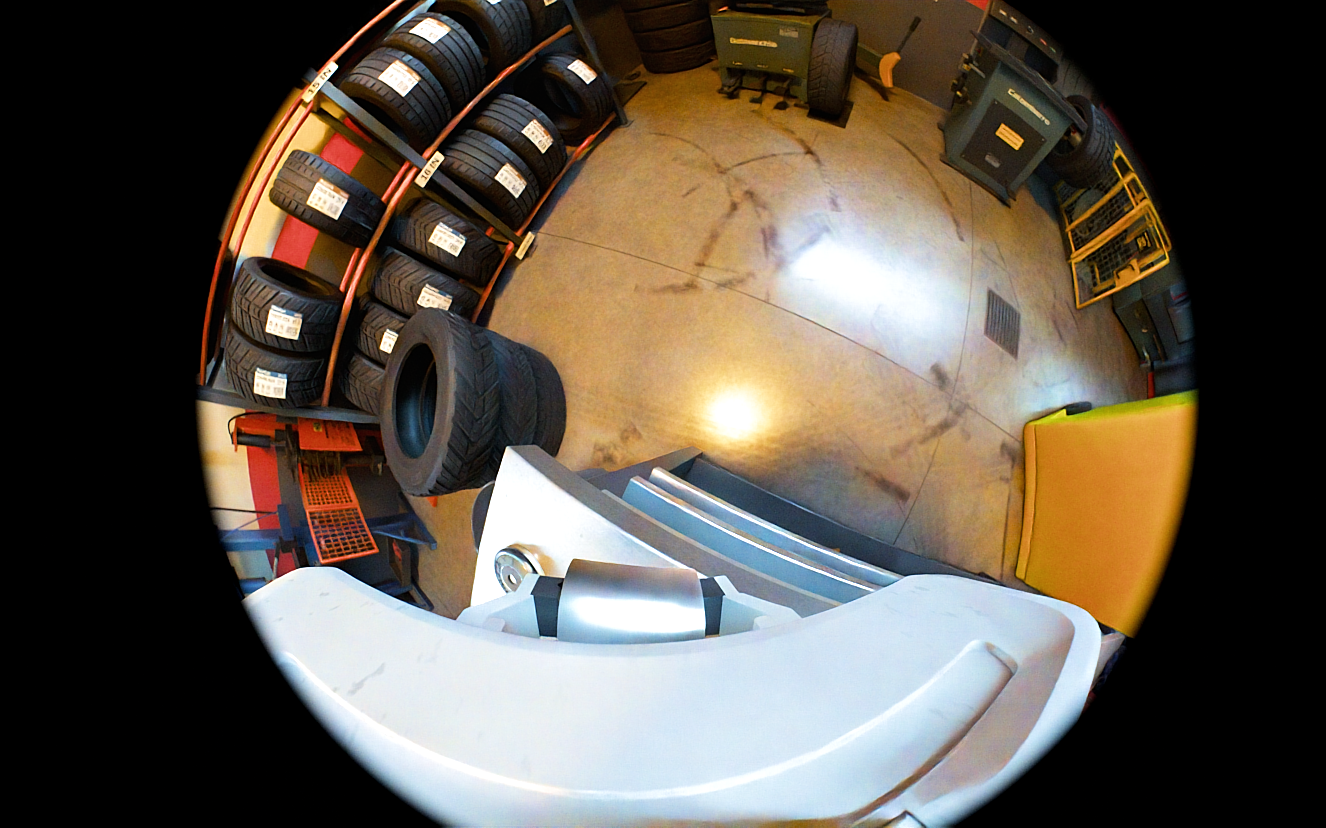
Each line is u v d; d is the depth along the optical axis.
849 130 1.128
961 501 0.842
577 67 0.811
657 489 0.344
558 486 0.205
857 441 0.967
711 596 0.084
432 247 0.788
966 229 0.953
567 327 1.232
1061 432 0.550
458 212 1.088
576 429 1.162
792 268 1.088
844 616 0.055
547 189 1.263
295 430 0.481
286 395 0.301
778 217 1.127
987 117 0.538
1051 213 0.793
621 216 1.267
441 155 0.617
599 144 1.402
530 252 1.344
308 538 0.427
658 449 1.091
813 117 1.171
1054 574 0.424
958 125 0.774
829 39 0.621
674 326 1.141
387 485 1.267
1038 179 0.819
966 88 0.576
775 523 0.826
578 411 1.170
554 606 0.071
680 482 0.419
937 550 0.834
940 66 0.697
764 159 1.181
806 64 0.888
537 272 1.317
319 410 0.494
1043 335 0.805
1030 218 0.849
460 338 0.652
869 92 1.146
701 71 1.396
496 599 0.060
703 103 1.319
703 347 1.110
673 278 1.170
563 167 1.268
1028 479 0.733
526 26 0.430
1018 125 0.419
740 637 0.052
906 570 0.716
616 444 1.122
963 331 0.922
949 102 0.935
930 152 1.026
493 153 0.785
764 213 1.140
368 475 1.096
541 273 1.311
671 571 0.091
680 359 1.120
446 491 0.656
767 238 1.122
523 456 0.217
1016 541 0.726
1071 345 0.738
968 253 0.943
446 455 0.584
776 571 0.294
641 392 1.130
